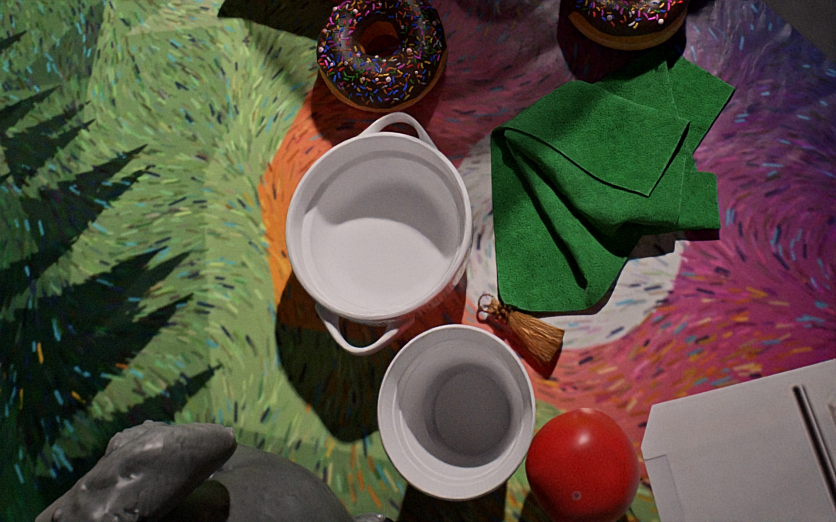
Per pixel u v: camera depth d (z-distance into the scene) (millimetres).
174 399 462
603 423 389
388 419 359
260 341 477
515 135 517
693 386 440
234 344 477
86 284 506
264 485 360
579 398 443
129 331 487
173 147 558
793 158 510
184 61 598
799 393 431
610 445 378
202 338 481
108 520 269
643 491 413
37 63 610
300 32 603
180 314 490
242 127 562
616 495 364
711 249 483
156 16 625
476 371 451
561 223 491
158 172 548
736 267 475
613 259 481
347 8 557
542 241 494
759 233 485
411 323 433
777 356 444
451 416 442
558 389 446
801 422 423
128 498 277
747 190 501
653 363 449
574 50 572
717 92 540
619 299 472
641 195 488
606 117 528
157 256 513
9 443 454
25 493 438
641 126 525
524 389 360
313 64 586
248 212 525
